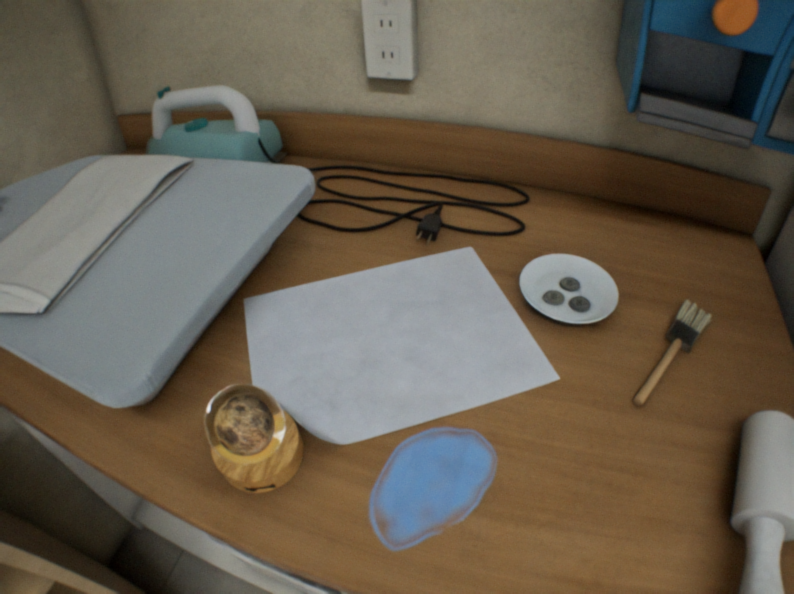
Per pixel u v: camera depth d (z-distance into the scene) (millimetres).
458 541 330
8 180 659
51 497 840
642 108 382
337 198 681
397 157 730
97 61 774
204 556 1003
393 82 662
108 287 410
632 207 646
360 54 645
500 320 493
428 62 624
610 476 358
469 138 669
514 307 507
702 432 377
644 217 627
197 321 384
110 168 570
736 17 284
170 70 754
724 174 572
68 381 334
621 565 301
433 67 627
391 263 568
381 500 357
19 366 461
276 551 326
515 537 329
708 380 419
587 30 520
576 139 629
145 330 366
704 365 433
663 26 339
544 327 484
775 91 335
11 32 604
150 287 406
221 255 435
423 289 532
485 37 573
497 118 650
